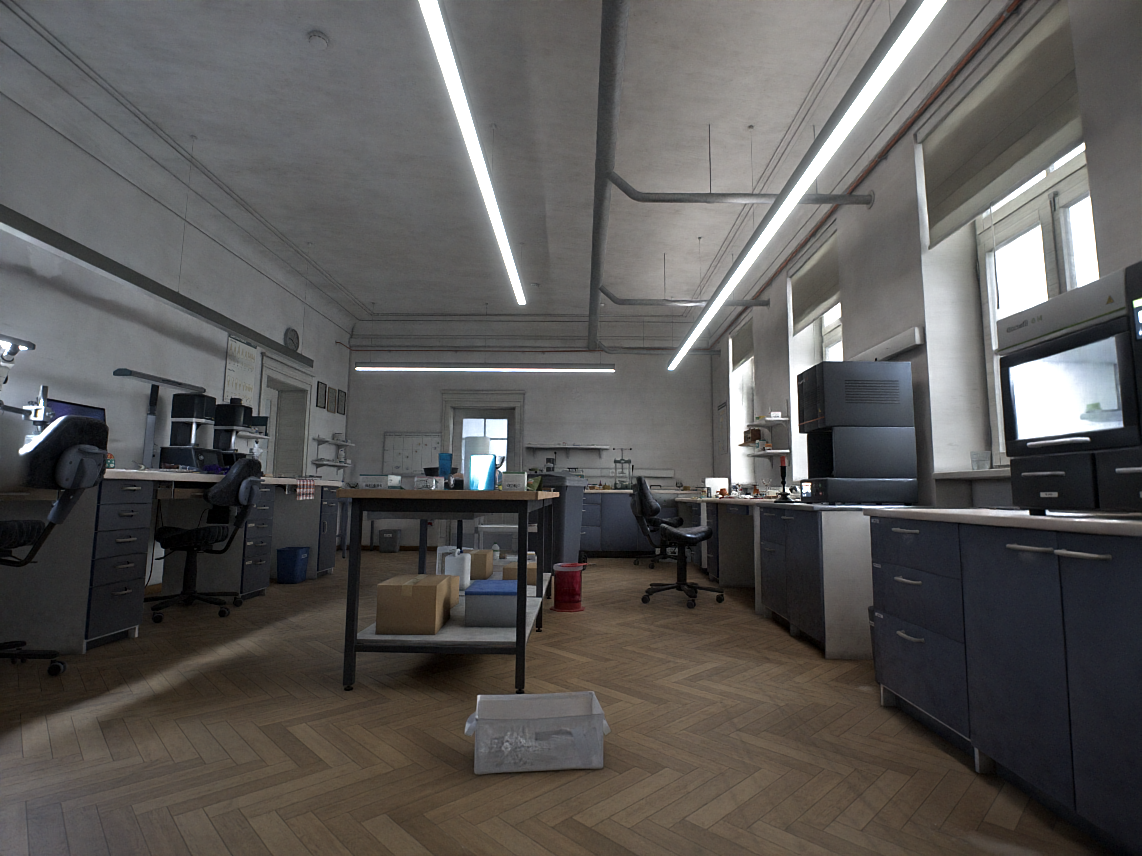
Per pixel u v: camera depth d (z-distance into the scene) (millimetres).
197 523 4392
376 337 8787
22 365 3590
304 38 3231
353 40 3246
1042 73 2453
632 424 8592
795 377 5405
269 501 4707
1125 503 1351
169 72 3496
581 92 3664
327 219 5422
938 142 3194
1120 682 1298
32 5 2991
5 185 3460
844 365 3255
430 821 1509
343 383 8541
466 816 1536
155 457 4754
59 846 1362
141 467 4185
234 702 2333
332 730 2078
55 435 2462
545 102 3762
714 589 4628
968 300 3268
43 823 1455
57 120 3775
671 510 7799
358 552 2566
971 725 1802
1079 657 1410
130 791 1625
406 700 2391
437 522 8464
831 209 4370
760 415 6291
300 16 3078
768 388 6028
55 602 2971
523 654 2501
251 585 4452
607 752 1931
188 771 1751
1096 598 1365
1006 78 2668
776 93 3647
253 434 5804
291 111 3865
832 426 3224
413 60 3399
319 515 5662
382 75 3524
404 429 8624
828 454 3568
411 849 1388
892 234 3613
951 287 3278
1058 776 1464
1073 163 2609
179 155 4355
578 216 5324
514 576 4108
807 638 3440
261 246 6006
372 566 6632
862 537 3121
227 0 2973
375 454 8587
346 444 8300
